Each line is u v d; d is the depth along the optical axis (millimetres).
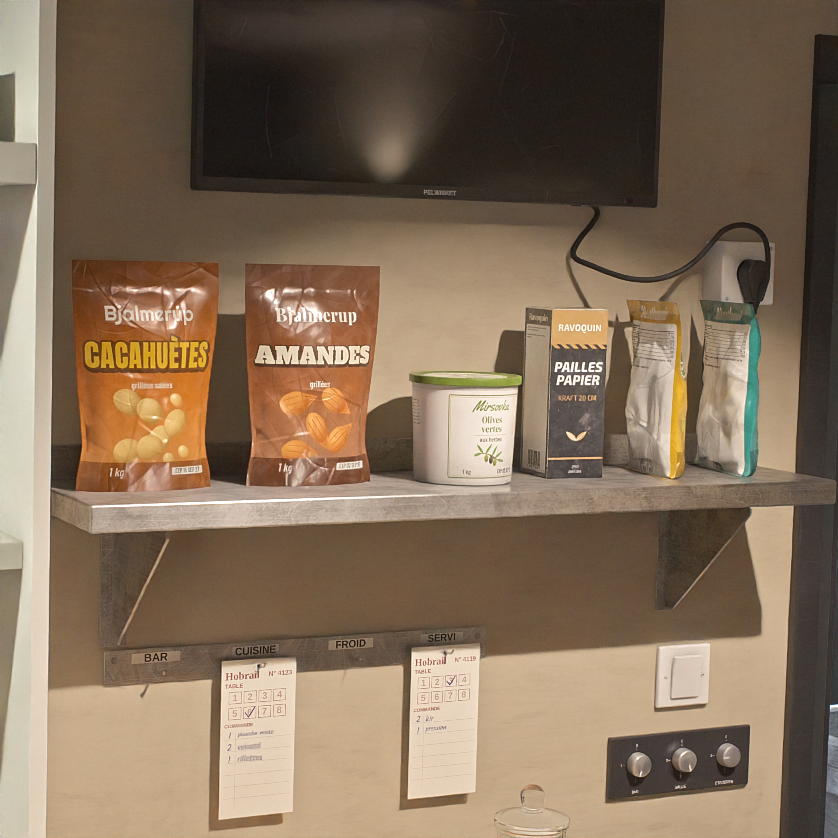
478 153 2486
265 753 2474
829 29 2771
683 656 2736
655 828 2760
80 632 2374
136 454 2246
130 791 2419
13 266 2095
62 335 2333
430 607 2576
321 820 2535
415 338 2533
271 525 2228
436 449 2396
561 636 2667
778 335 2778
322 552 2503
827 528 2828
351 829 2555
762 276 2673
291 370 2333
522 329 2600
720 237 2722
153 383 2255
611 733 2715
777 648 2825
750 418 2567
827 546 2832
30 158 2014
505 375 2463
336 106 2397
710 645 2774
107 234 2346
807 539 2810
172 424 2266
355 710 2542
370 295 2392
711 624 2771
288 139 2374
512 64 2496
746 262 2677
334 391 2353
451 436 2386
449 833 2618
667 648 2732
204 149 2329
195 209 2391
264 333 2325
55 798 2378
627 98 2573
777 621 2820
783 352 2784
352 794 2551
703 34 2682
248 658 2467
